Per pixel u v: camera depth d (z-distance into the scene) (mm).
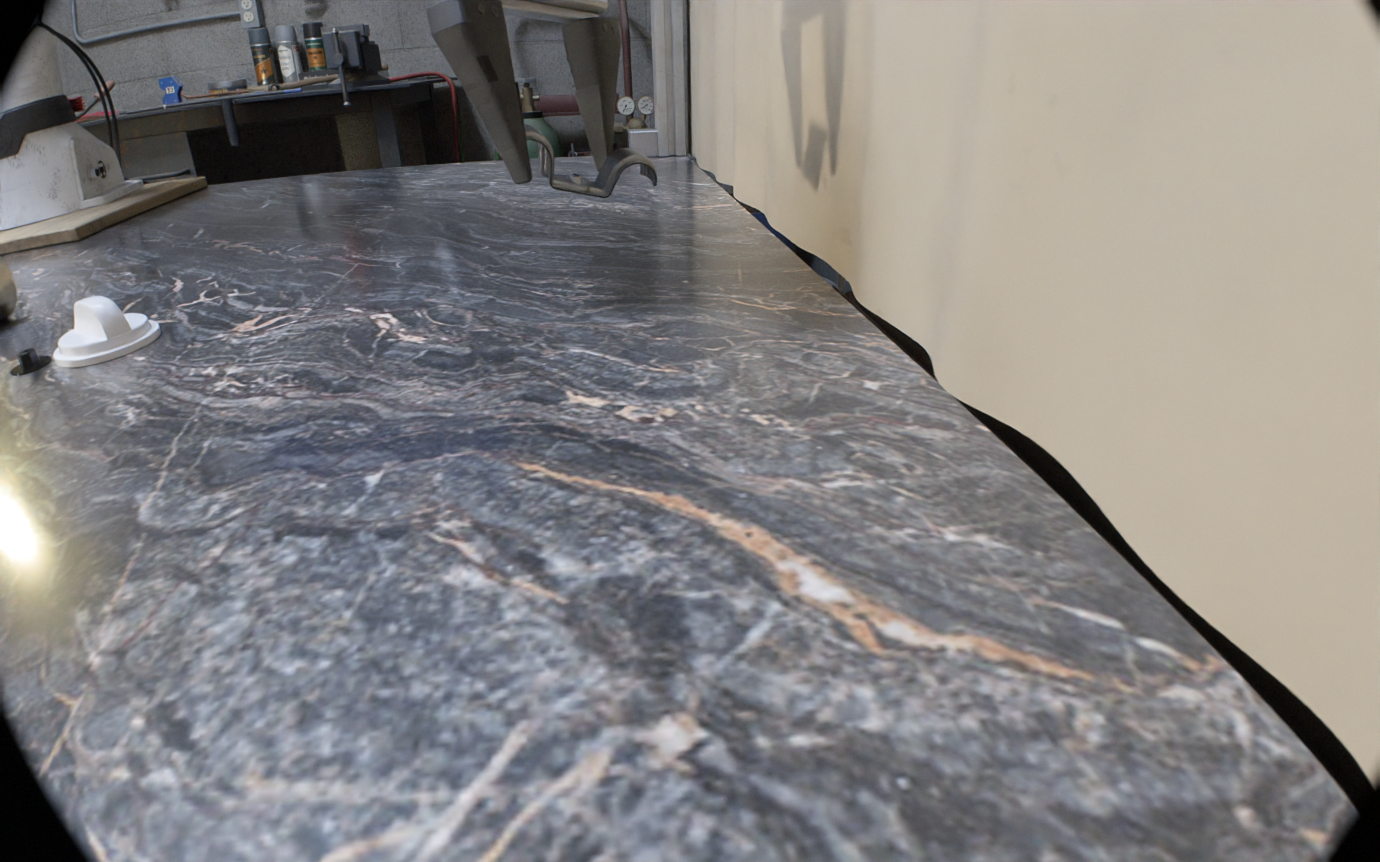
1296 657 138
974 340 261
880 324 1469
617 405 273
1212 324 156
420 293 409
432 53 2116
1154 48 167
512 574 184
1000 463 232
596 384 291
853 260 402
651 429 256
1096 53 189
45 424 262
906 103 311
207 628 163
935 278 305
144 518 204
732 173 728
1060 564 184
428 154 2126
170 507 210
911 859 114
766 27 527
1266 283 139
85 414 271
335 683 150
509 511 210
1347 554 126
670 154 965
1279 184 132
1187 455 166
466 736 138
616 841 119
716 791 128
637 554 191
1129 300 189
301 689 148
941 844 117
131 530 198
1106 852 112
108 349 327
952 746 135
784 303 384
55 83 659
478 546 195
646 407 272
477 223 583
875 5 325
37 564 180
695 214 603
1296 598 138
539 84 2220
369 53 1552
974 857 114
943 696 147
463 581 182
